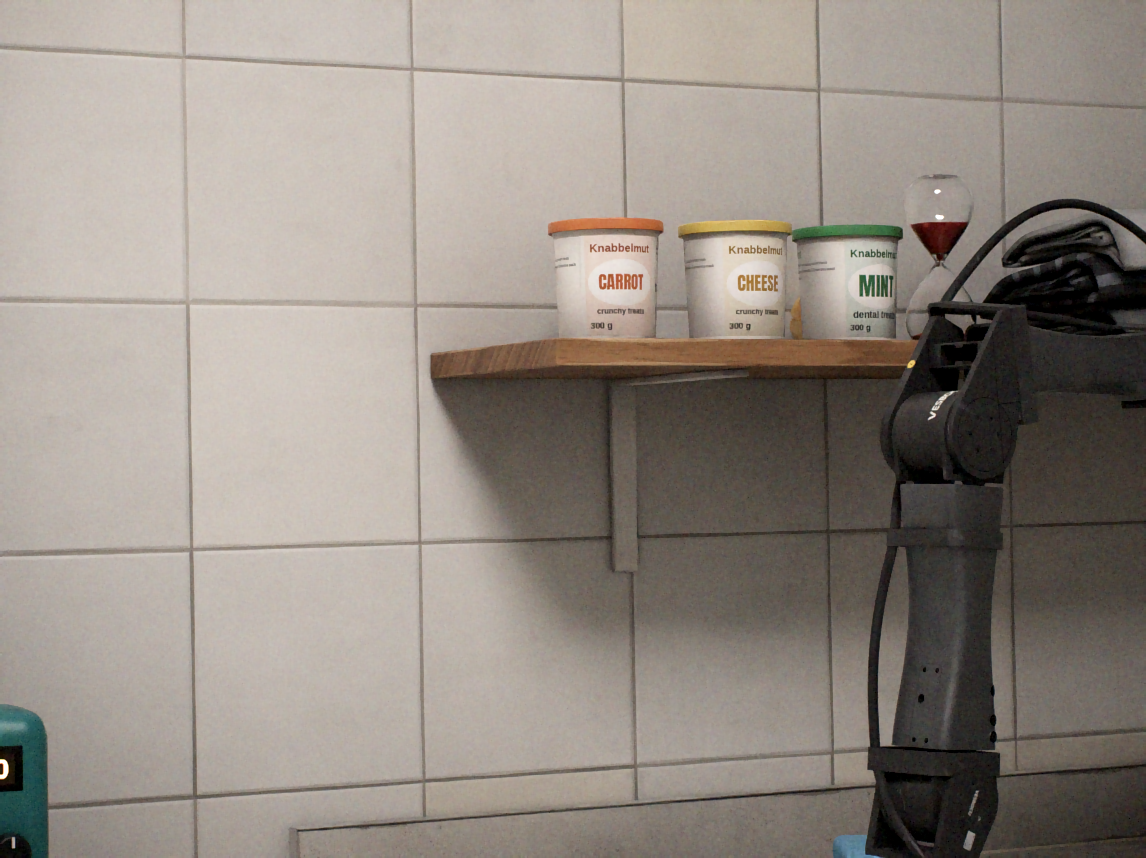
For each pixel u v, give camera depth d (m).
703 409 2.415
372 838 2.245
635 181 2.391
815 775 2.455
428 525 2.297
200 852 2.202
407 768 2.282
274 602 2.235
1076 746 2.581
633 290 2.184
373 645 2.272
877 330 2.285
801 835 2.424
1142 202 2.632
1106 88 2.617
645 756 2.380
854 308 2.279
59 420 2.161
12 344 2.146
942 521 1.962
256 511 2.230
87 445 2.170
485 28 2.332
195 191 2.215
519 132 2.344
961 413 1.953
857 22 2.496
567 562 2.352
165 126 2.205
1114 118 2.620
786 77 2.461
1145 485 2.624
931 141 2.528
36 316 2.155
